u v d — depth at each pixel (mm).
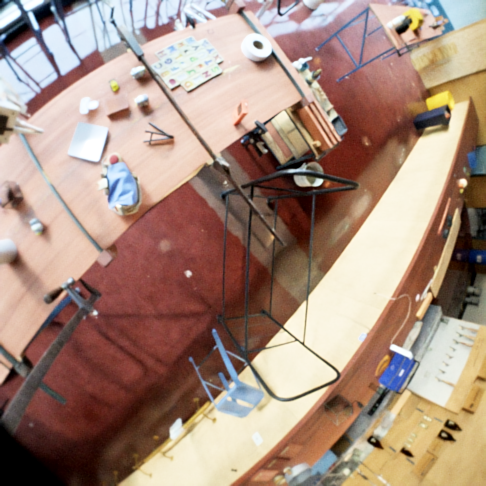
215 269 1945
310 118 1517
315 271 2584
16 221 444
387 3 4013
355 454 1942
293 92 1139
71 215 570
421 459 1451
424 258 1982
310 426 1221
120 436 1212
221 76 913
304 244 2491
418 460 1453
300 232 2460
